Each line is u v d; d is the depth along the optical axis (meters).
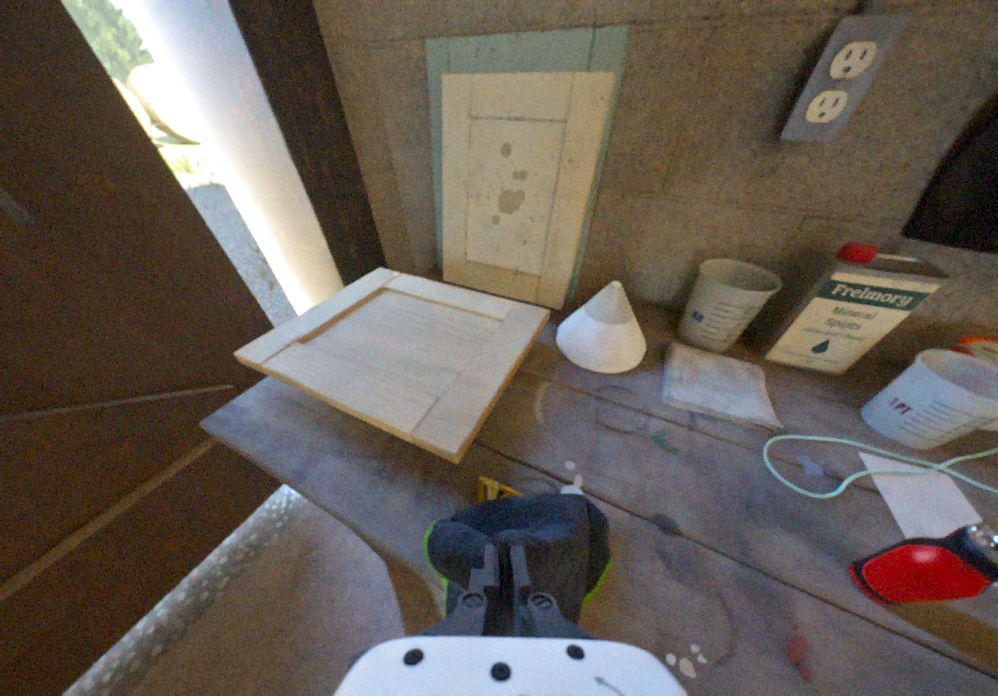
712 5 0.375
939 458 0.366
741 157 0.446
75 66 0.482
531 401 0.433
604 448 0.377
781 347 0.471
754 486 0.341
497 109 0.492
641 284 0.627
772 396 0.439
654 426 0.401
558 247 0.546
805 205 0.447
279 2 0.438
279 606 0.850
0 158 0.451
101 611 0.723
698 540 0.302
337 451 0.374
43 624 0.616
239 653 0.780
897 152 0.381
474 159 0.550
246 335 0.823
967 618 0.256
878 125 0.375
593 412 0.419
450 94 0.512
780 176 0.440
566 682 0.080
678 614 0.258
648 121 0.467
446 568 0.195
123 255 0.586
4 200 0.418
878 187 0.405
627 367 0.477
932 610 0.260
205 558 0.908
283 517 1.037
